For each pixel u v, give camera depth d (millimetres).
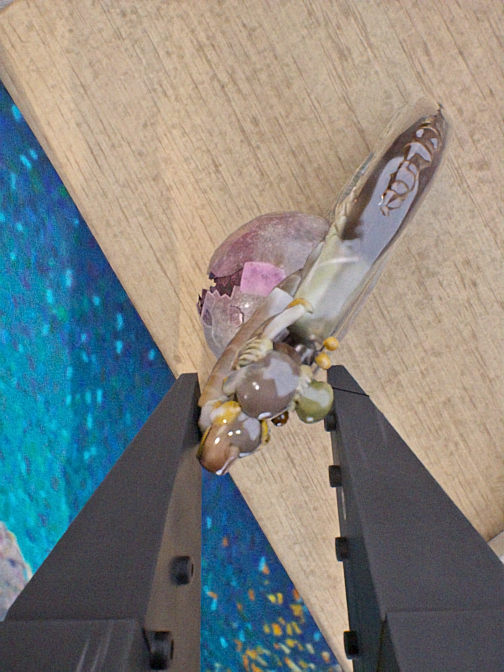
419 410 252
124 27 231
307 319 127
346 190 201
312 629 270
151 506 97
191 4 229
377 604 77
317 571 268
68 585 83
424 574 80
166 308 250
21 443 262
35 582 84
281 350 122
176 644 96
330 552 266
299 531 265
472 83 228
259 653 274
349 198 139
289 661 273
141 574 84
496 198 235
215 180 240
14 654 70
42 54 235
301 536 265
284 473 261
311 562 267
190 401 127
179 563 101
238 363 121
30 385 257
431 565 81
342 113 232
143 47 232
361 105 232
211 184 240
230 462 116
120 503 98
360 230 133
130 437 258
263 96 233
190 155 239
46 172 239
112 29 232
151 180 241
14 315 251
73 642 71
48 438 261
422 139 142
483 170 233
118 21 231
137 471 106
